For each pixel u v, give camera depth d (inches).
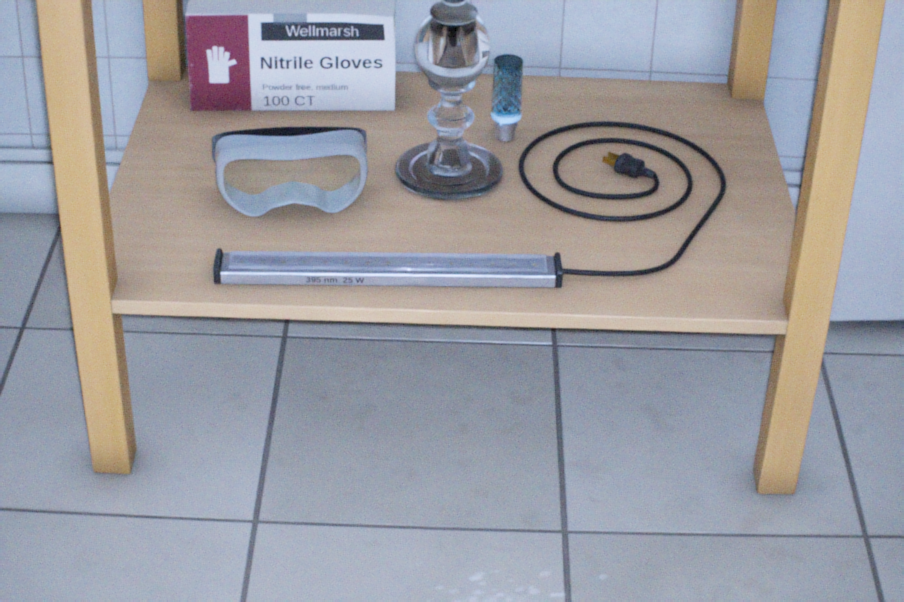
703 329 61.51
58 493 65.01
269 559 62.44
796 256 60.07
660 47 76.44
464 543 63.48
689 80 77.40
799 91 77.59
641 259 64.34
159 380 71.10
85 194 58.43
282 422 69.07
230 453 67.36
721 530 64.37
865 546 63.74
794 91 77.59
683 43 76.29
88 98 56.20
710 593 61.52
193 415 69.26
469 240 65.09
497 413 69.95
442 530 64.04
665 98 75.11
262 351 72.98
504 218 66.45
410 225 65.85
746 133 72.73
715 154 71.12
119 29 76.29
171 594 60.74
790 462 65.11
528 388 71.38
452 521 64.47
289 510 64.71
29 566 61.59
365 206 66.91
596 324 61.45
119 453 65.42
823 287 60.22
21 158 80.04
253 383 71.13
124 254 63.69
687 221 66.67
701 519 64.87
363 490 65.79
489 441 68.45
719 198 67.81
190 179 68.30
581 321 61.39
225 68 71.81
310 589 61.22
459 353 73.26
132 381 70.98
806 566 62.76
